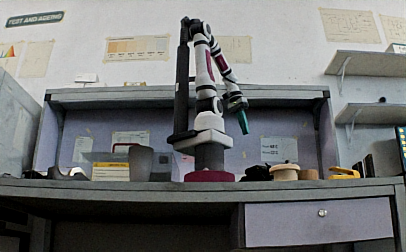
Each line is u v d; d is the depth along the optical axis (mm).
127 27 2099
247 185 941
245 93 1619
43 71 1983
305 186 938
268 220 910
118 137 1759
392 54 1730
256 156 1721
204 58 1170
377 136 1816
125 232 1632
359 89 1928
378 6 2185
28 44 2070
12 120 1460
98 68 1986
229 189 937
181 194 933
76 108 1806
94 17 2139
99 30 2096
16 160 1492
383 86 1937
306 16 2131
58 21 2134
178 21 2111
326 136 1636
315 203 926
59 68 1992
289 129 1775
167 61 1998
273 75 1959
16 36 2101
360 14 2149
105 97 1616
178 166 1703
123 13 2145
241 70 1972
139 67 1984
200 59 1170
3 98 1378
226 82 1404
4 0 2243
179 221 1603
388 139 1808
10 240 1601
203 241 1618
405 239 872
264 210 921
